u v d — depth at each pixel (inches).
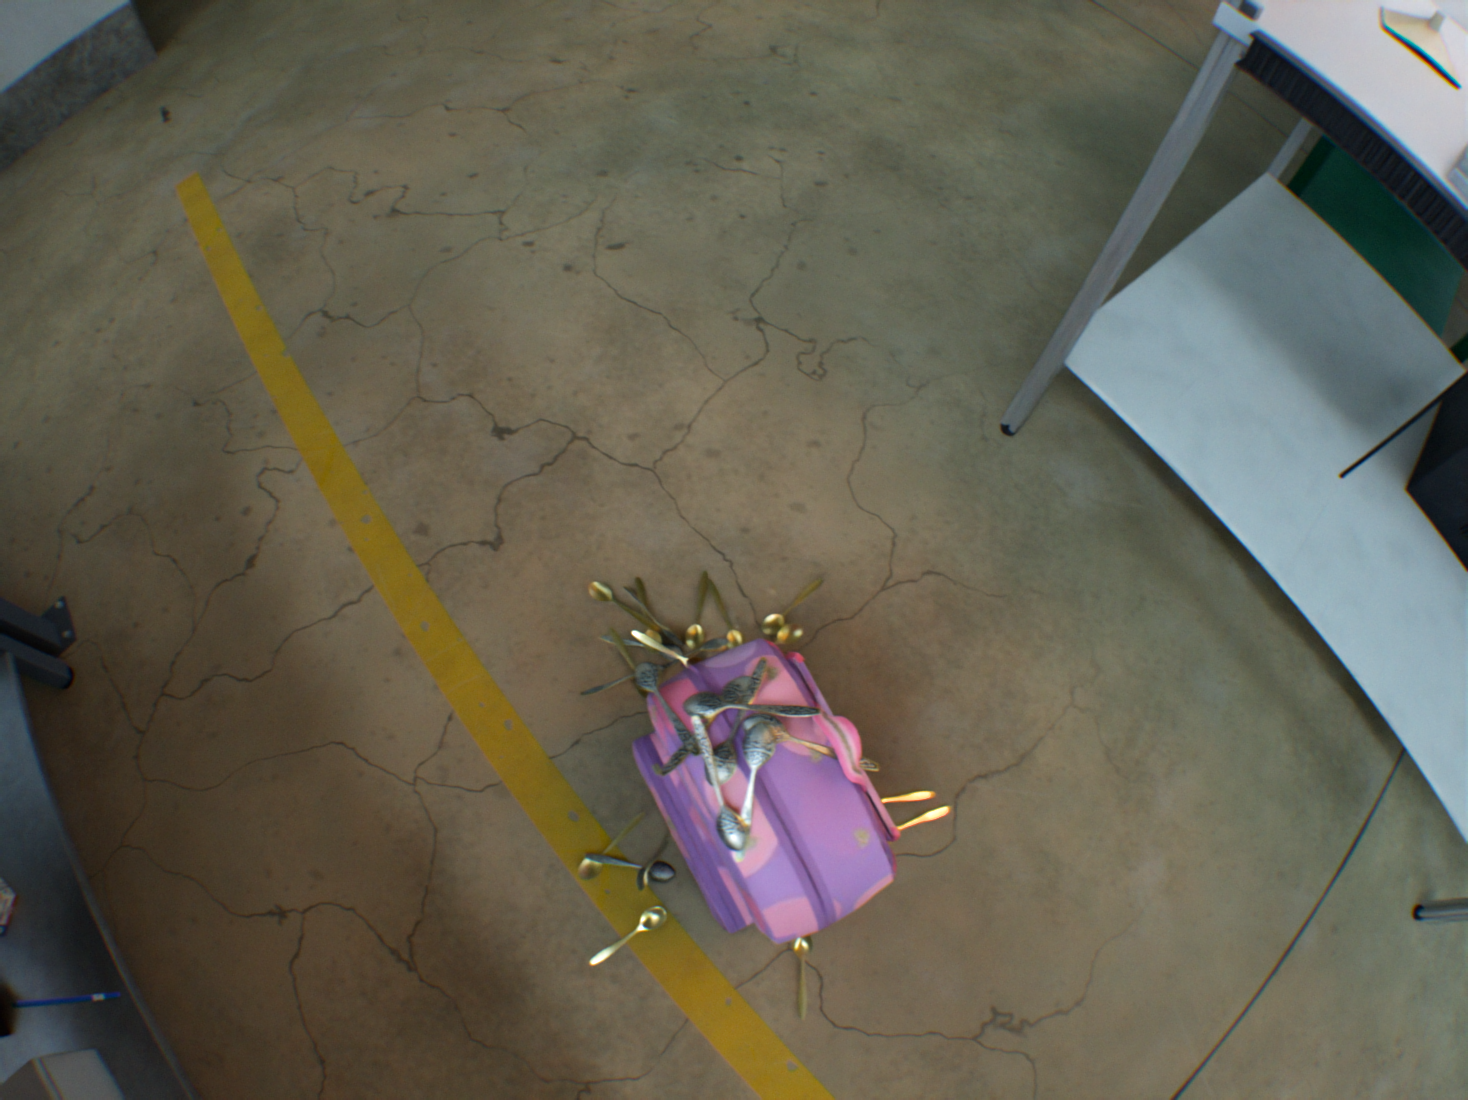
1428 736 35.37
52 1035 27.20
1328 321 48.83
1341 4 24.84
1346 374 46.66
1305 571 39.81
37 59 62.95
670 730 28.89
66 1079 23.33
